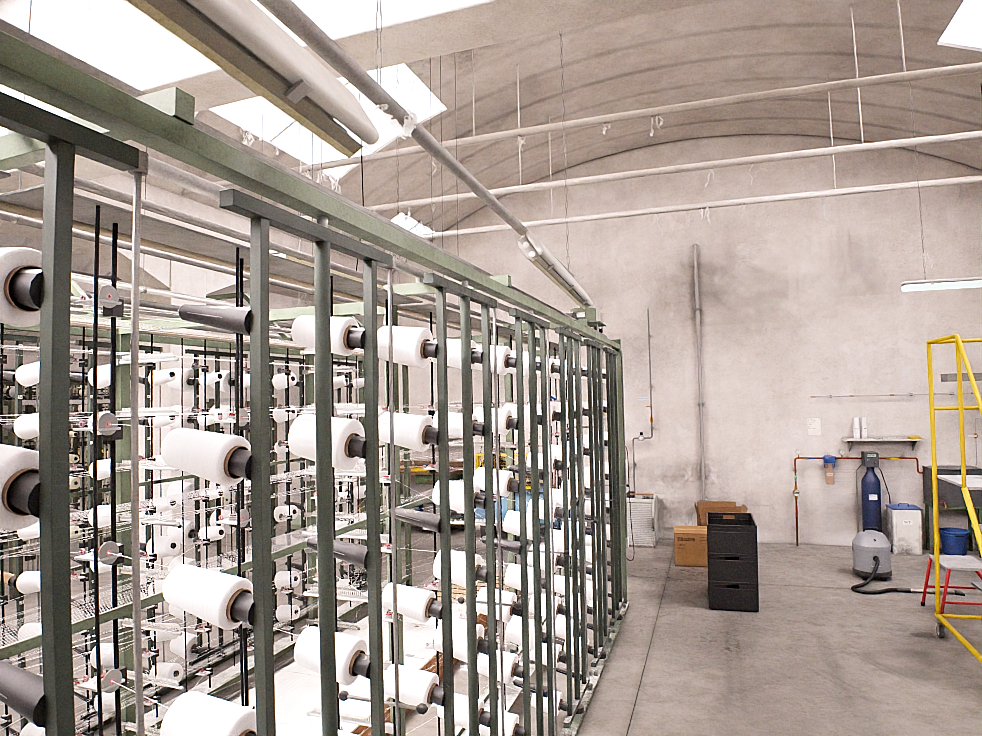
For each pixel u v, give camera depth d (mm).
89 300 1259
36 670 4187
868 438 7151
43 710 746
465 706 2246
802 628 4770
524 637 2635
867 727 3291
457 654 2236
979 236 6921
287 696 3440
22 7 3326
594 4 2419
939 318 7032
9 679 768
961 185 6996
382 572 6692
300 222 1248
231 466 1128
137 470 880
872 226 7296
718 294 7851
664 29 5544
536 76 6132
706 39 5698
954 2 4574
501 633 2347
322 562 1298
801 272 7541
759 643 4519
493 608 2248
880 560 5834
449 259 1944
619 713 3578
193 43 728
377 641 1477
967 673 3847
